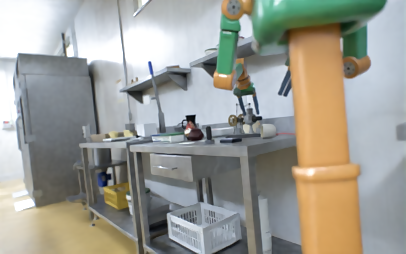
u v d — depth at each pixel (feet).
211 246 4.828
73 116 13.777
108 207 8.722
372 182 4.012
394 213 3.823
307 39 2.034
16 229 9.716
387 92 3.747
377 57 3.803
